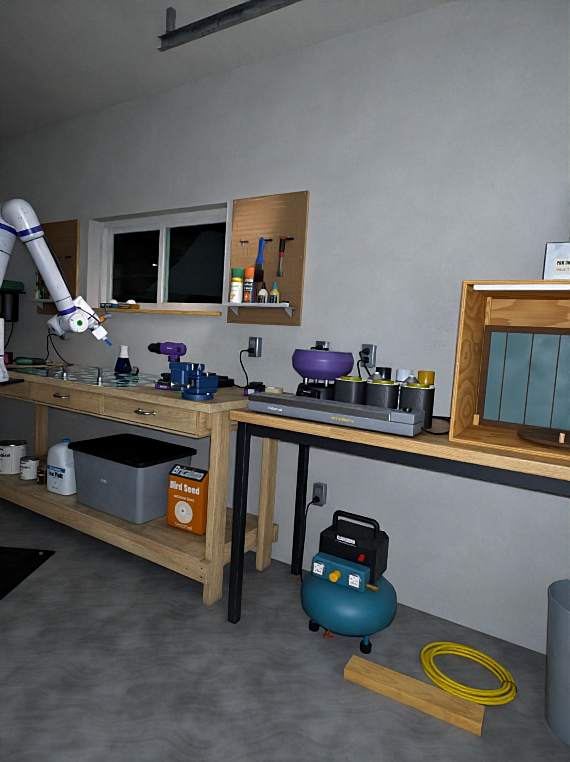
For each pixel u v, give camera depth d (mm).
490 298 1807
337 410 1679
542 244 1832
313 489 2352
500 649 1895
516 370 1749
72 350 3407
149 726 1425
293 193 2374
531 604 1900
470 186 1960
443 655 1836
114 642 1794
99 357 3252
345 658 1784
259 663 1728
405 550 2165
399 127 2106
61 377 2484
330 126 2281
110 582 2213
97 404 2351
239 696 1564
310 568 2433
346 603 1773
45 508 2622
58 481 2687
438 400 2062
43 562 2347
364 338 2231
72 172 3330
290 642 1858
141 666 1675
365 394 1873
